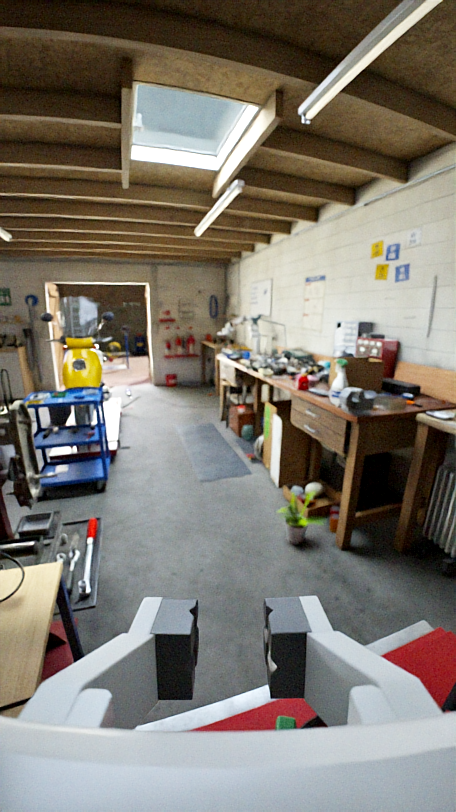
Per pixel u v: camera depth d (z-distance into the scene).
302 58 1.159
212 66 1.270
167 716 1.044
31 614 0.608
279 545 1.973
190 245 4.566
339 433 1.818
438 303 2.031
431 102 1.393
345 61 1.042
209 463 3.074
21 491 1.149
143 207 3.197
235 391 5.321
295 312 3.856
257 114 1.638
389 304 2.442
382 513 1.984
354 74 1.048
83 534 1.179
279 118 1.477
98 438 2.469
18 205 2.822
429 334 2.123
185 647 0.068
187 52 1.039
